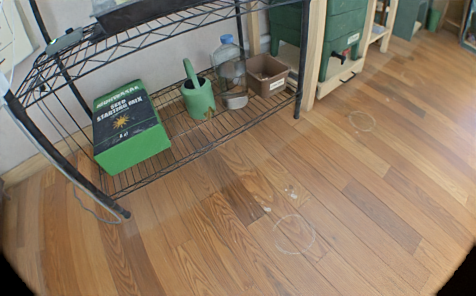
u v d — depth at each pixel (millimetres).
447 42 1413
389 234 434
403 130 735
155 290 398
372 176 611
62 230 518
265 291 392
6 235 408
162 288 405
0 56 406
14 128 599
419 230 401
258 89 770
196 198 651
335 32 746
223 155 788
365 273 366
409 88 945
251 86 816
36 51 563
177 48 961
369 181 600
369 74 1094
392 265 353
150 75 949
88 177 732
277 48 1091
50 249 439
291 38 921
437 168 544
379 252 402
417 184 530
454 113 725
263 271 440
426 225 402
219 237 537
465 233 295
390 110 843
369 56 1261
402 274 316
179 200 648
